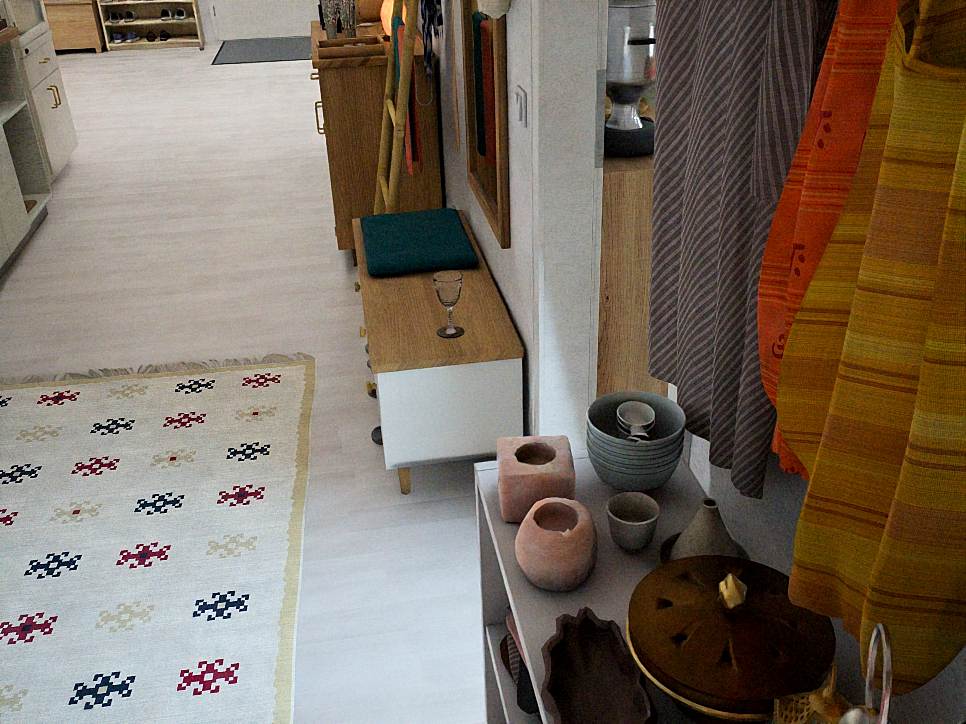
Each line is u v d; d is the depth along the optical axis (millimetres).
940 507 534
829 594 708
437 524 2511
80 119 6642
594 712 831
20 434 2975
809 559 692
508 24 2278
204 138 6106
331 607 2247
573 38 1927
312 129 6233
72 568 2399
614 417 1155
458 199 3617
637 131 2381
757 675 764
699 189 1018
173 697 2019
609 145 2376
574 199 2088
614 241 2366
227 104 6938
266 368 3307
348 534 2487
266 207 4860
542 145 2019
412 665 2079
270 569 2369
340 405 3075
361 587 2305
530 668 896
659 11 1075
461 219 3321
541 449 1108
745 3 859
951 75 514
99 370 3338
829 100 670
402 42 3176
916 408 513
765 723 829
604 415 1148
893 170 541
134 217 4779
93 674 2085
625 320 2477
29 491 2702
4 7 4760
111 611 2257
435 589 2290
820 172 697
